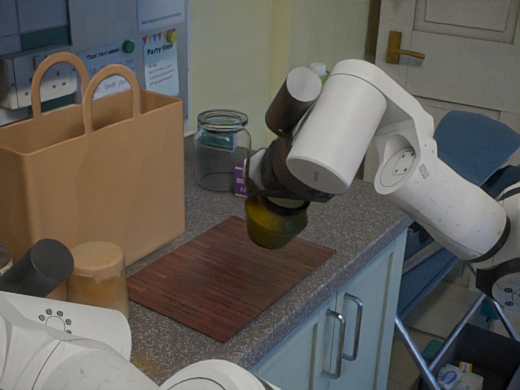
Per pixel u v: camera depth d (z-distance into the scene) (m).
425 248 1.643
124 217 1.063
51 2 1.236
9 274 0.513
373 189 1.410
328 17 1.977
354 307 1.309
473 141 1.612
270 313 1.000
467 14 2.048
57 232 0.955
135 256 1.109
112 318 0.516
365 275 1.291
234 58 1.752
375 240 1.216
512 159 2.131
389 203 1.352
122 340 0.509
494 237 0.720
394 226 1.275
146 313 0.988
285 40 1.843
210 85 1.698
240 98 1.821
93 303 0.918
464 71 2.107
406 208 0.706
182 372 0.288
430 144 0.689
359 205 1.339
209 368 0.279
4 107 1.212
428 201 0.693
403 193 0.688
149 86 1.494
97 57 1.349
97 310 0.516
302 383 1.194
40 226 0.925
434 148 0.691
